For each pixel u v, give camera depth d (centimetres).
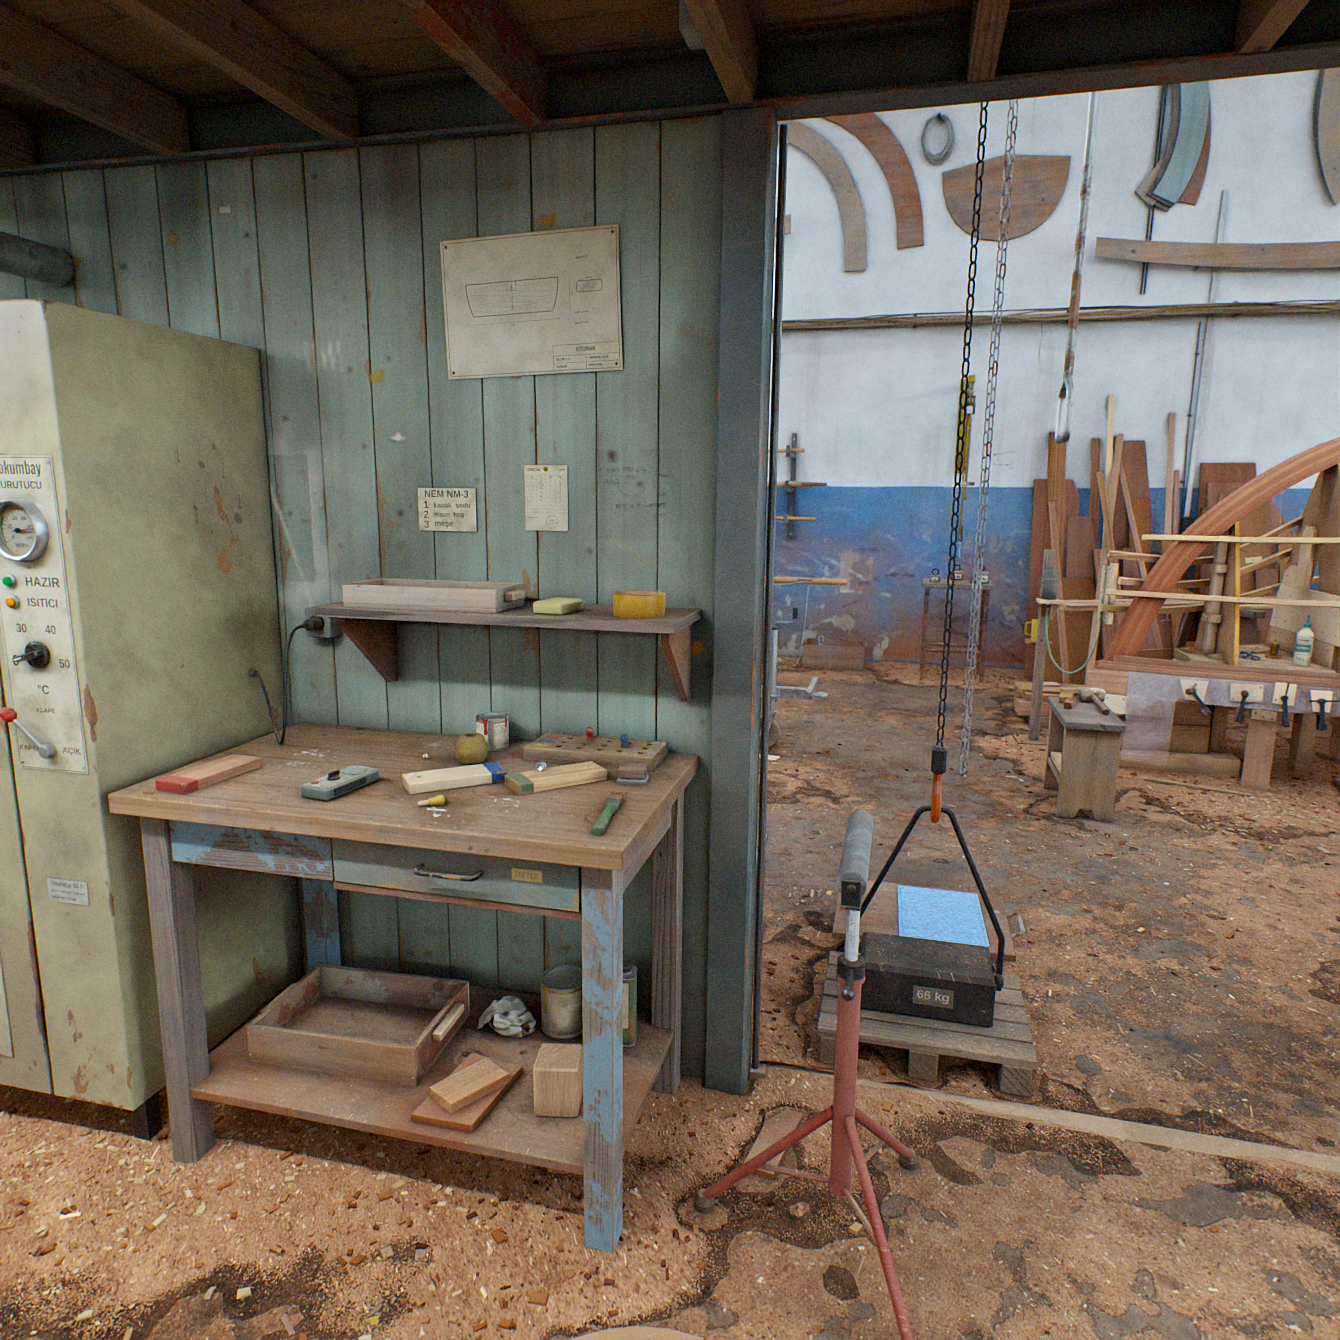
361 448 219.0
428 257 206.5
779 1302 166.6
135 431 186.7
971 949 248.3
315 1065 199.6
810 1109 218.3
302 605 230.9
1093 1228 184.3
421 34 181.0
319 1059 199.1
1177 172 672.1
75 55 187.0
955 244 722.6
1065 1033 250.4
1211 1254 178.6
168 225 221.1
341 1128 207.8
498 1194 189.1
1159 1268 175.2
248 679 222.9
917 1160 199.9
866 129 721.9
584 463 206.0
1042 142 695.6
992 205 709.9
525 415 207.4
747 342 189.5
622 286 196.9
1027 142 698.1
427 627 223.3
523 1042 211.5
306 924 238.5
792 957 287.5
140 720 191.9
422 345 210.6
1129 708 478.4
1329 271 665.8
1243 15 159.4
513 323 203.8
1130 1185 195.9
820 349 761.5
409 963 242.4
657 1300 165.9
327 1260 174.8
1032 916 319.4
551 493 209.0
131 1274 170.9
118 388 182.2
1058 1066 235.9
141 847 194.1
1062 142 692.4
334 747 213.9
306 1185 190.9
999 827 404.4
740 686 203.1
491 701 223.1
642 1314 163.6
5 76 175.2
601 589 210.4
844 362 758.7
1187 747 488.6
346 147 206.5
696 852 216.3
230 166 214.4
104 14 175.7
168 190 219.4
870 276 742.0
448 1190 189.2
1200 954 294.6
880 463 765.9
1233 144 666.5
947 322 721.9
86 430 175.7
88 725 180.7
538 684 218.6
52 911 191.9
